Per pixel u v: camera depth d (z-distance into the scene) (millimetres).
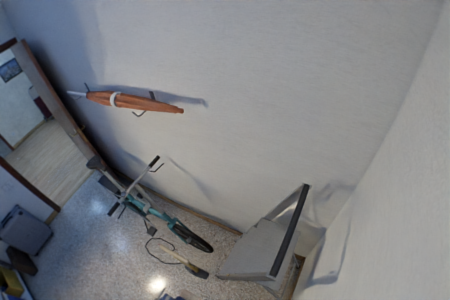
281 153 884
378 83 490
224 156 1090
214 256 1872
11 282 1243
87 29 772
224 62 661
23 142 3376
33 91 3339
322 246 1145
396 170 441
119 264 1780
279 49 550
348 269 536
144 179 2140
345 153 727
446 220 204
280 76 617
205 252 1899
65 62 1101
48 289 1490
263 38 542
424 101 355
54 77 1380
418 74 405
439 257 192
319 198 1002
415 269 233
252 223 1636
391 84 473
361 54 457
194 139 1095
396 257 303
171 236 2009
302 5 428
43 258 1719
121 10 626
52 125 3690
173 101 931
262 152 933
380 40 407
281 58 569
